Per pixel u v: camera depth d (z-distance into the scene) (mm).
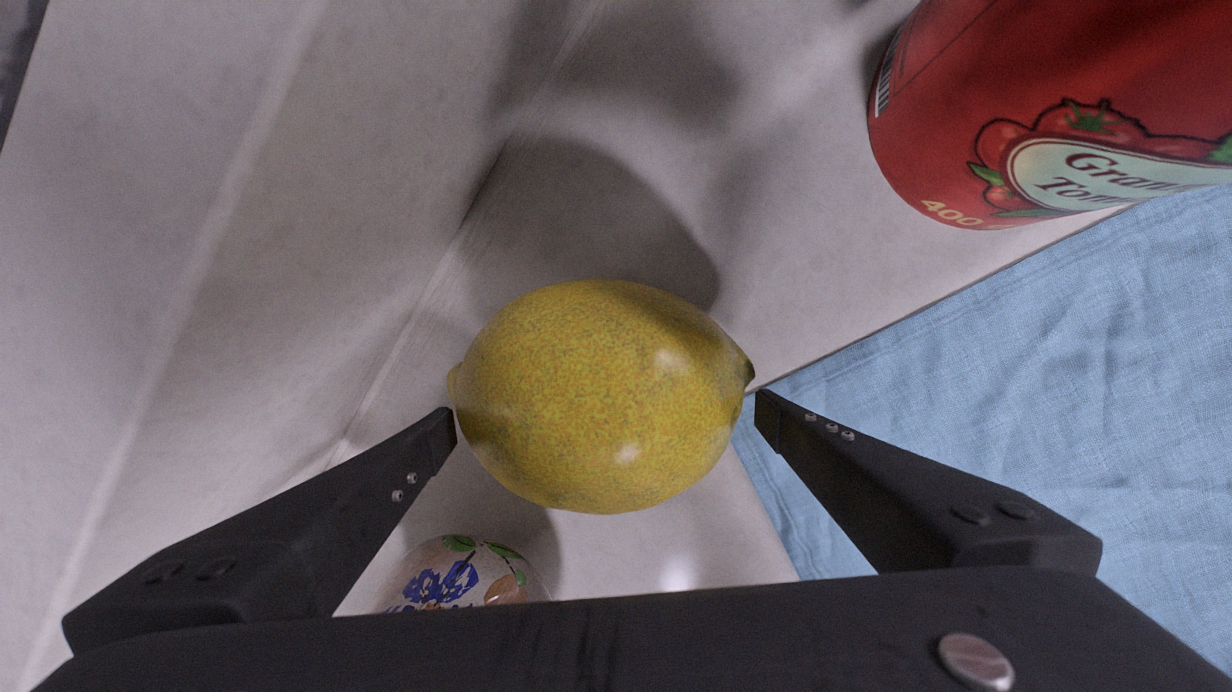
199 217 90
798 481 171
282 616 62
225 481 142
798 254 160
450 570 153
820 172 156
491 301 178
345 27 89
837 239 158
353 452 197
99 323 97
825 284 161
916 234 154
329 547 73
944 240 153
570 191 168
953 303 155
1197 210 141
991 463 160
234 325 109
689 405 110
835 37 149
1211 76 63
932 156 125
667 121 160
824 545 173
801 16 149
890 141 140
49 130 92
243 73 85
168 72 87
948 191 131
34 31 91
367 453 99
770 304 164
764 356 167
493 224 174
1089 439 155
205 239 91
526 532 191
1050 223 148
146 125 89
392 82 106
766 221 160
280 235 105
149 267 93
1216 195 140
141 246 93
